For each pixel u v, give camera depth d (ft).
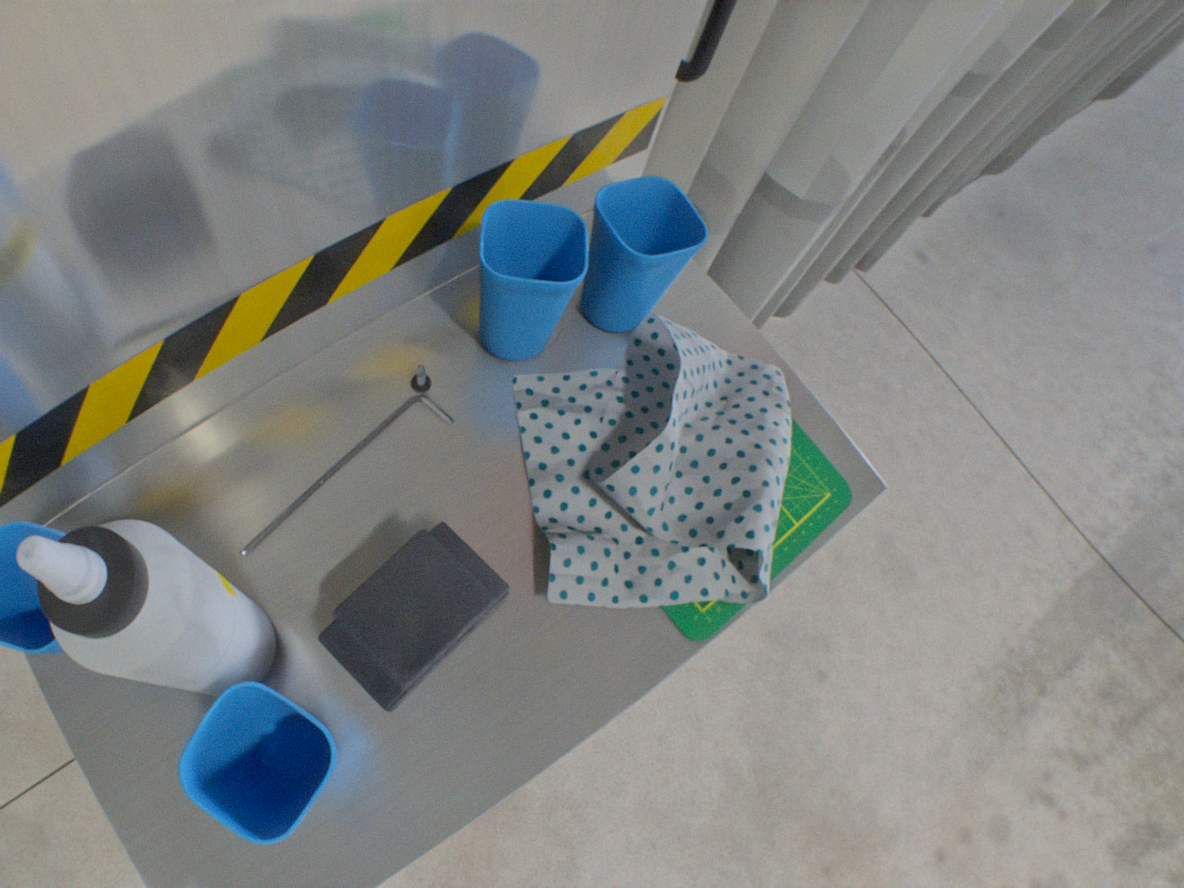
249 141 0.869
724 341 1.497
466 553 1.219
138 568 0.722
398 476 1.394
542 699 1.278
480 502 1.380
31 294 0.862
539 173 1.339
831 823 4.017
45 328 0.932
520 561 1.349
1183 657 4.326
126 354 1.100
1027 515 4.626
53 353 0.986
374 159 1.045
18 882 3.864
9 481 1.169
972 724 4.185
